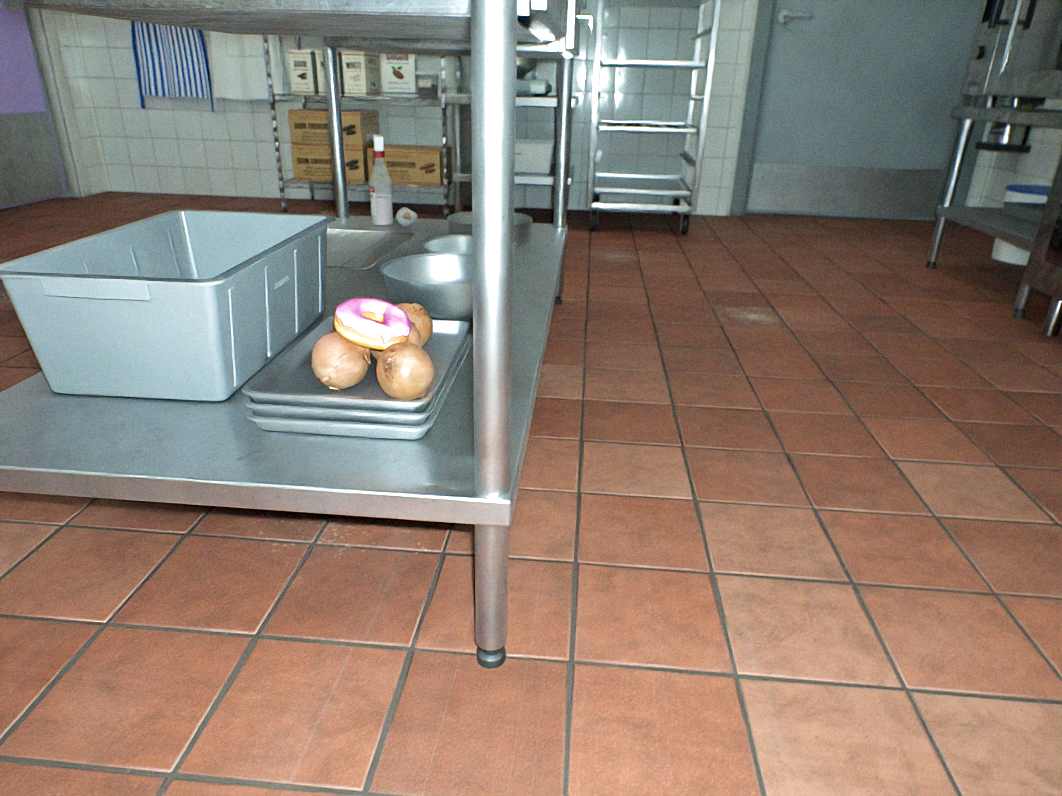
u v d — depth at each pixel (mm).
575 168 4002
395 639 937
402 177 3709
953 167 2812
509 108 635
